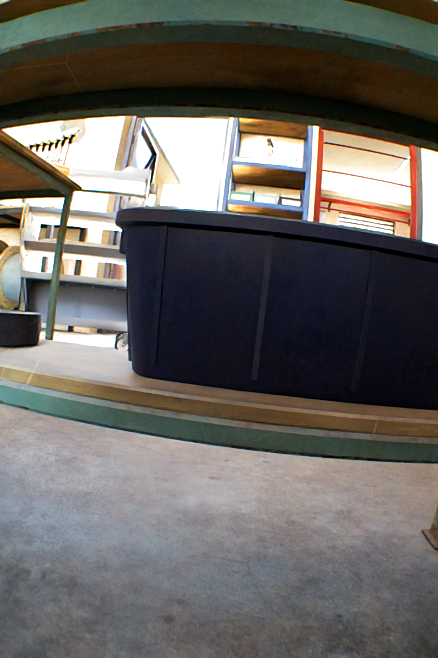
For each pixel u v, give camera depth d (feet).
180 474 2.004
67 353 1.204
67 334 9.496
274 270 0.877
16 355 1.012
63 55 1.097
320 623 0.901
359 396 0.905
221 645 0.800
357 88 1.192
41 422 2.473
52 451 2.011
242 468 2.196
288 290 0.881
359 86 1.175
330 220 24.241
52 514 1.355
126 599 0.947
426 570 1.145
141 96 1.375
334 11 0.731
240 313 0.901
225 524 1.515
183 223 0.856
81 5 0.789
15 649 0.621
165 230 0.880
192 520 1.518
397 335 0.871
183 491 1.797
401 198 21.972
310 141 8.492
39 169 4.406
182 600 0.986
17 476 1.606
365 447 0.780
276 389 0.923
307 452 0.791
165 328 0.925
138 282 0.916
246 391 0.940
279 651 0.782
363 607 0.967
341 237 0.825
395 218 23.818
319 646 0.797
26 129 10.637
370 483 2.068
